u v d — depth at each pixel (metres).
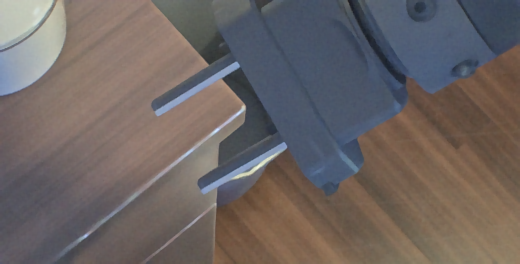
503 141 1.852
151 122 0.884
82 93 0.889
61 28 0.877
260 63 0.748
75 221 0.860
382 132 1.850
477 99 1.872
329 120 0.747
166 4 1.707
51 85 0.890
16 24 0.807
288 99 0.748
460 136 1.852
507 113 1.866
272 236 1.795
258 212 1.805
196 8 1.727
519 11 0.706
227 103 0.891
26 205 0.862
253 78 0.751
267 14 0.746
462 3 0.704
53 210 0.862
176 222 1.033
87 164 0.873
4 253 0.851
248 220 1.801
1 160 0.871
